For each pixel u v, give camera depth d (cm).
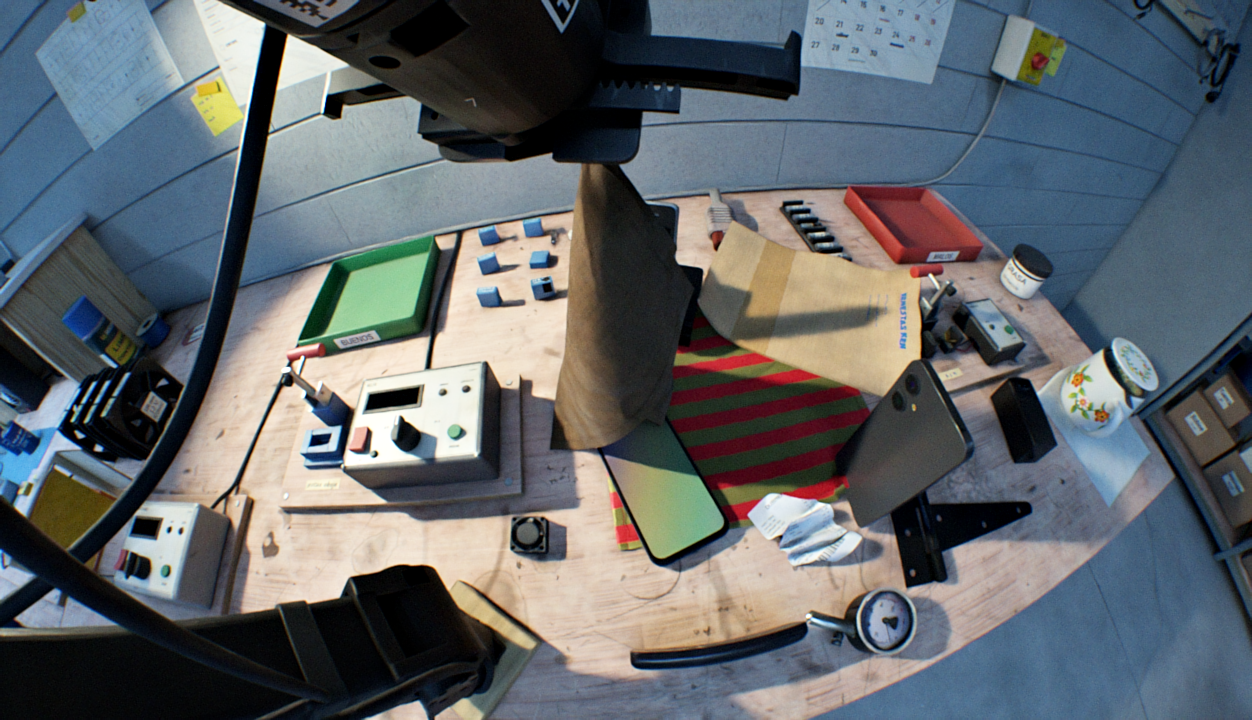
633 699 24.2
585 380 29.6
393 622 16.3
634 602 29.4
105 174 36.2
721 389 42.4
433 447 32.7
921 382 22.8
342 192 56.0
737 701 23.5
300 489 34.7
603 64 10.1
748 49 9.4
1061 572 24.2
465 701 22.7
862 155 66.1
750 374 43.5
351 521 33.8
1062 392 35.6
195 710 6.4
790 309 48.9
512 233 63.8
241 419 42.0
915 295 43.7
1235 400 58.6
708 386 42.7
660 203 36.0
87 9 18.1
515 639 26.1
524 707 23.8
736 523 33.0
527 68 7.5
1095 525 26.0
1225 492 57.9
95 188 36.7
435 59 5.9
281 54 5.3
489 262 55.7
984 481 32.2
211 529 28.4
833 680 23.5
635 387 28.8
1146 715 37.0
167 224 48.2
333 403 38.5
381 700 9.6
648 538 31.9
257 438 40.0
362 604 15.3
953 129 61.8
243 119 41.5
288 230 58.1
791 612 27.7
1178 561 61.4
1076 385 32.9
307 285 60.2
